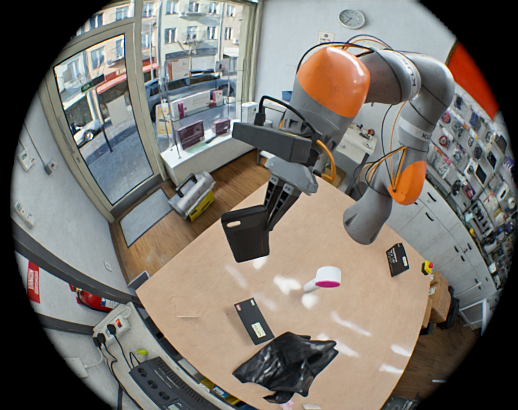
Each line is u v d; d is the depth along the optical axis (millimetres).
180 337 345
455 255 651
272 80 1756
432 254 961
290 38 1118
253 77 1846
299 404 178
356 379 223
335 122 186
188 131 1515
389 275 541
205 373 263
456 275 622
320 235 677
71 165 559
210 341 361
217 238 628
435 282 810
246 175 2018
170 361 245
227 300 475
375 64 151
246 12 965
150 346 259
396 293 473
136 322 304
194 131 1583
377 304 455
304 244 644
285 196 264
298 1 576
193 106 1343
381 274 549
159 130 2268
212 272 536
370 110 1208
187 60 877
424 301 396
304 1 548
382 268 569
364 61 169
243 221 258
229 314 441
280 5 715
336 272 363
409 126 273
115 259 973
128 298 352
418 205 975
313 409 147
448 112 441
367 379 205
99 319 280
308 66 167
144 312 776
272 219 268
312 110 184
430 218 875
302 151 152
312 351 302
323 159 1732
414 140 282
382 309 434
